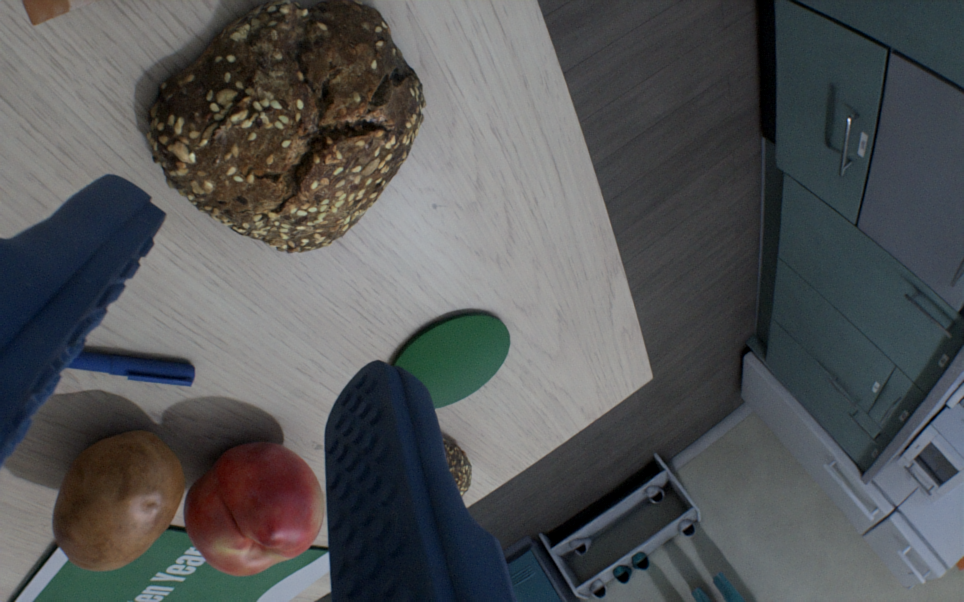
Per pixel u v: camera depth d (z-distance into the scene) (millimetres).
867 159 1233
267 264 297
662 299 2065
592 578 2958
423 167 304
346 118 222
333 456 88
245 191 227
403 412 83
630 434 2805
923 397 1533
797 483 3079
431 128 290
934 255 1181
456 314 394
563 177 356
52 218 55
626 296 479
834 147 1326
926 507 2047
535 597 2886
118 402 305
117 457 284
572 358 504
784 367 2478
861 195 1335
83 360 267
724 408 3315
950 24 797
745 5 1319
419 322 382
